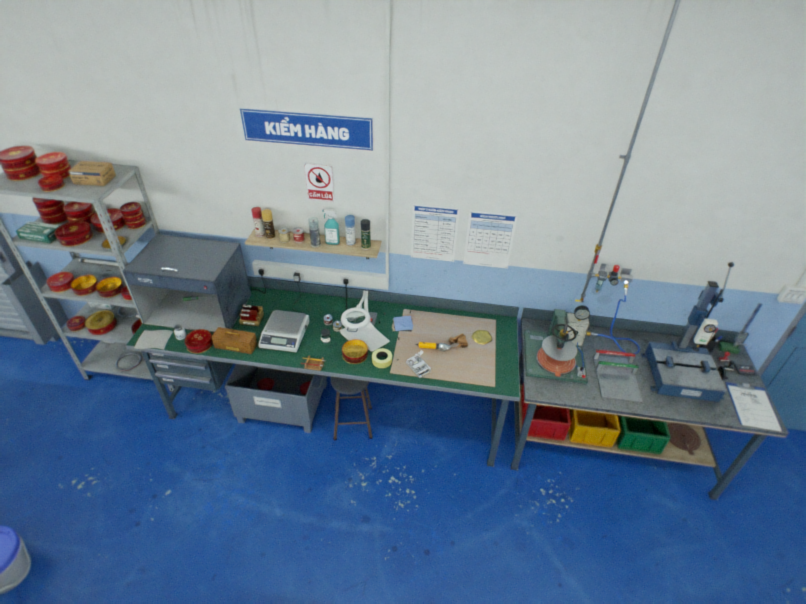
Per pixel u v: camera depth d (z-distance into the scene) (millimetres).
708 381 3131
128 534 3327
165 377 3687
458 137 2957
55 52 3019
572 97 2722
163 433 3911
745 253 3130
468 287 3631
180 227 3701
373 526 3388
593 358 3406
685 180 2906
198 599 3041
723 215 3000
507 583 3132
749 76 2530
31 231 3397
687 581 3154
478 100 2809
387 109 2894
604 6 2442
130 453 3777
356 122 2989
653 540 3343
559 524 3415
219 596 3055
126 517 3412
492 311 3709
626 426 3559
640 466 3752
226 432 3926
